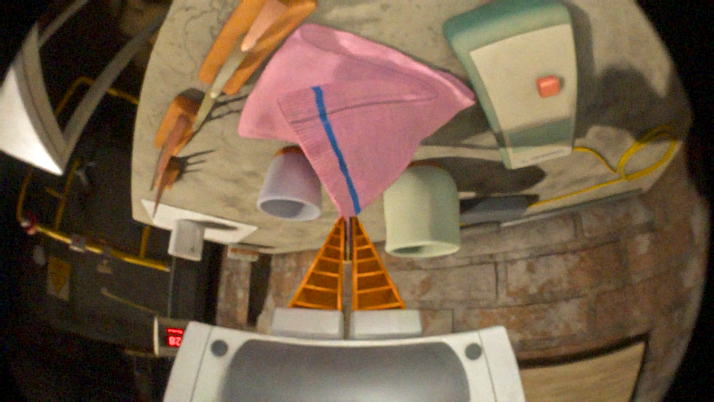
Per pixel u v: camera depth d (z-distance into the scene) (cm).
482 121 15.7
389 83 12.3
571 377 19.4
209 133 18.9
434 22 8.6
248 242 70.8
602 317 20.1
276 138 19.5
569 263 28.8
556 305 28.6
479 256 42.9
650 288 11.6
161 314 93.4
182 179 28.2
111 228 78.8
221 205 38.4
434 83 12.5
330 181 13.4
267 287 88.4
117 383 122.9
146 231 69.5
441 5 7.4
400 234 21.1
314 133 13.1
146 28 23.0
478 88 9.9
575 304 25.7
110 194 79.6
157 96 13.0
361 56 11.5
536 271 33.4
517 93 9.1
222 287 120.1
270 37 9.1
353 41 10.5
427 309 47.1
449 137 18.5
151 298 91.1
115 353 121.9
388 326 7.8
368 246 12.0
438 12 7.9
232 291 109.5
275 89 13.2
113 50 51.9
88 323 56.0
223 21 8.5
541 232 34.4
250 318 91.9
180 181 28.8
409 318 8.0
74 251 58.0
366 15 8.9
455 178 25.5
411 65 11.6
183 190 32.0
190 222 47.9
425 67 11.5
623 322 15.6
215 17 8.0
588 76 7.2
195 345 5.8
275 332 7.6
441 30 9.0
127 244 85.6
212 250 145.7
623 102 6.5
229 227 52.3
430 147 20.4
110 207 79.3
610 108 8.2
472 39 7.1
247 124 16.3
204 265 120.6
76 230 60.0
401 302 8.9
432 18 8.4
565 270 29.1
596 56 5.2
